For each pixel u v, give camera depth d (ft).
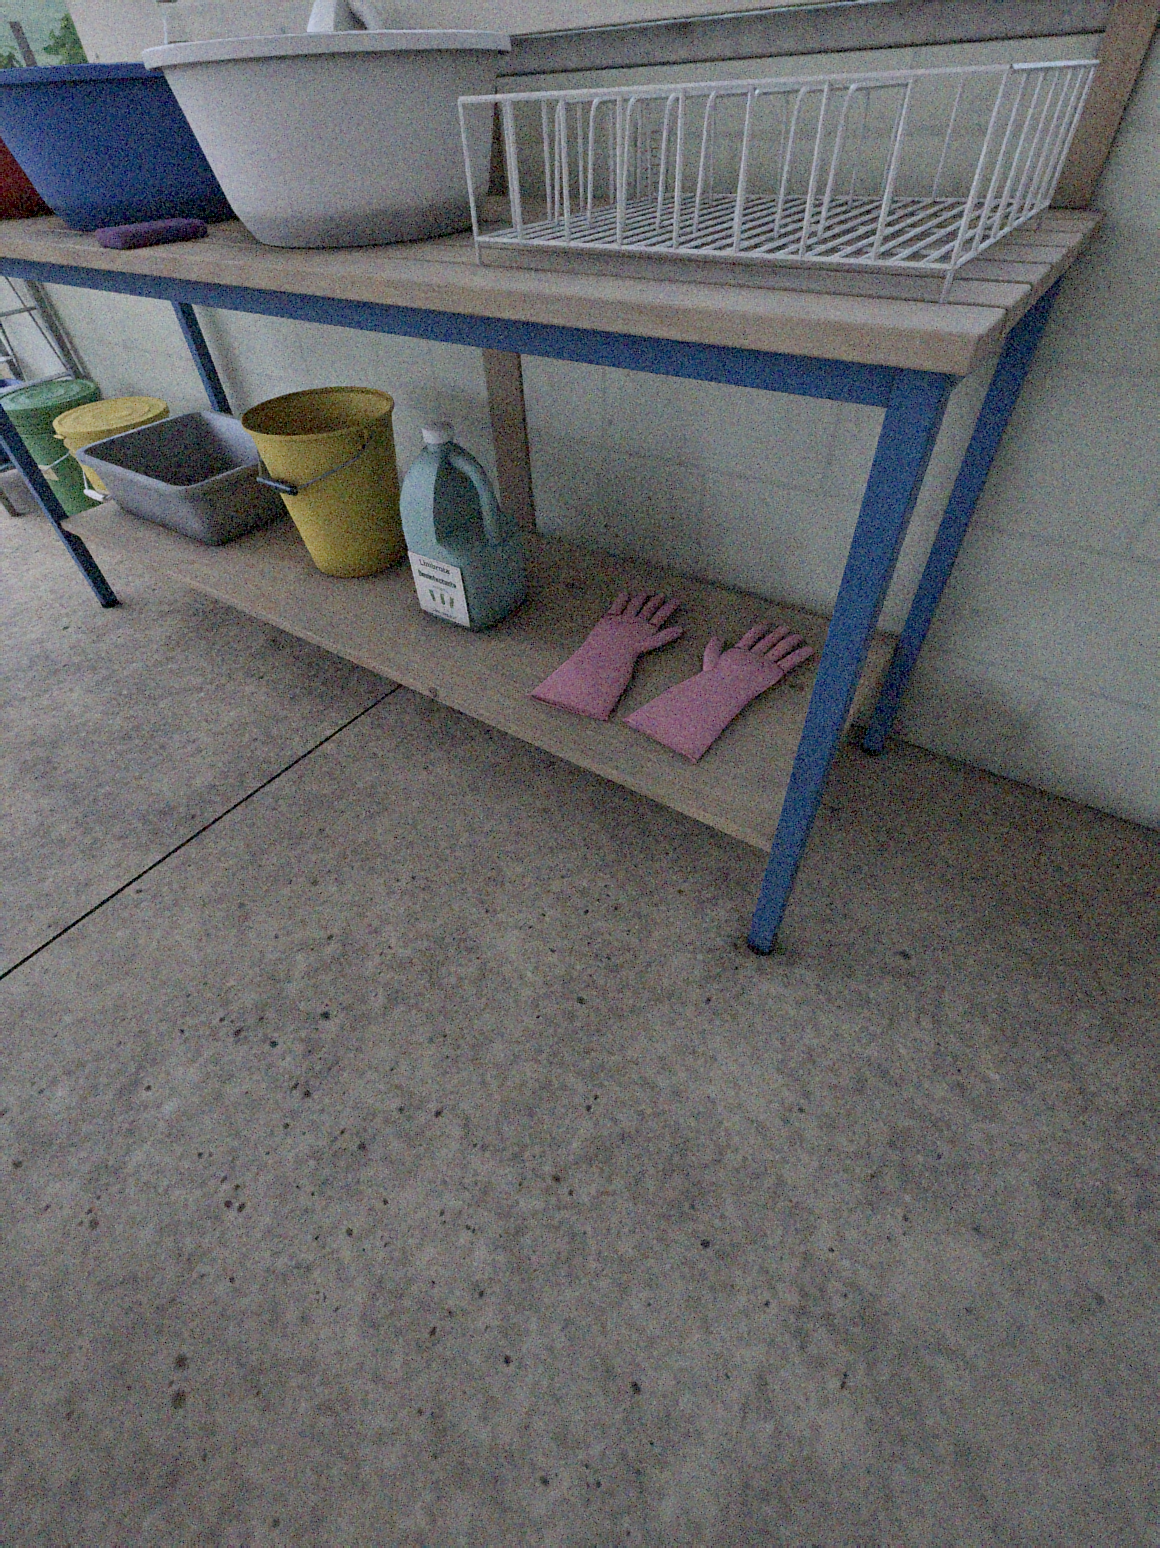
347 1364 2.124
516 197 1.813
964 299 1.454
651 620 3.616
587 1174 2.469
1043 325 2.395
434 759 4.056
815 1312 2.167
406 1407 2.049
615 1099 2.649
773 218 1.998
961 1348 2.091
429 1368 2.110
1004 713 3.539
